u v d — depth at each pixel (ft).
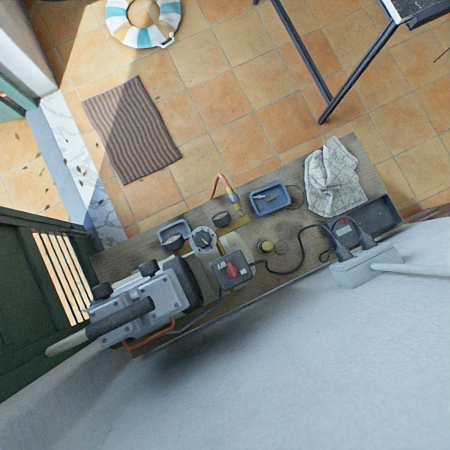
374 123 5.923
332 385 1.109
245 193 3.316
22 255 3.582
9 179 5.828
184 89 6.001
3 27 4.477
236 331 2.476
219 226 2.307
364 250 2.258
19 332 2.973
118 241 5.702
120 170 5.800
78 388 2.304
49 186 5.812
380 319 1.458
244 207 3.301
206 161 5.851
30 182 5.821
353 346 1.312
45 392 1.972
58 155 5.859
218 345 2.325
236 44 6.093
